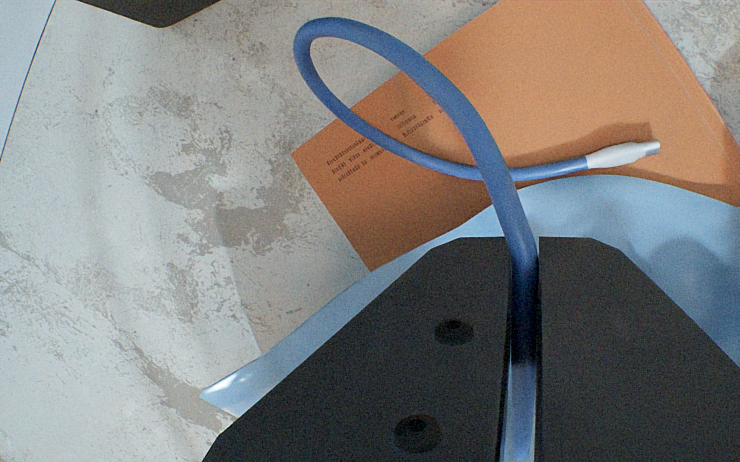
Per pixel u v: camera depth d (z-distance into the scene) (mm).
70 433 289
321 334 197
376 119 219
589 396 67
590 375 71
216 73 243
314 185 228
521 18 201
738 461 53
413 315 89
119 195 261
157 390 270
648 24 192
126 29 250
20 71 260
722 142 191
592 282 91
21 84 266
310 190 240
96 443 285
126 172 259
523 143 208
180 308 261
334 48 230
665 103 194
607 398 66
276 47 236
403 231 223
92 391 281
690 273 197
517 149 209
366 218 225
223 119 245
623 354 73
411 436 63
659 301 83
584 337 78
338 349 83
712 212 190
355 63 229
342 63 230
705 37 197
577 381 70
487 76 207
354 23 123
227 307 255
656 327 78
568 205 197
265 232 247
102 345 275
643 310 82
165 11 226
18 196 277
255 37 237
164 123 251
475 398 70
